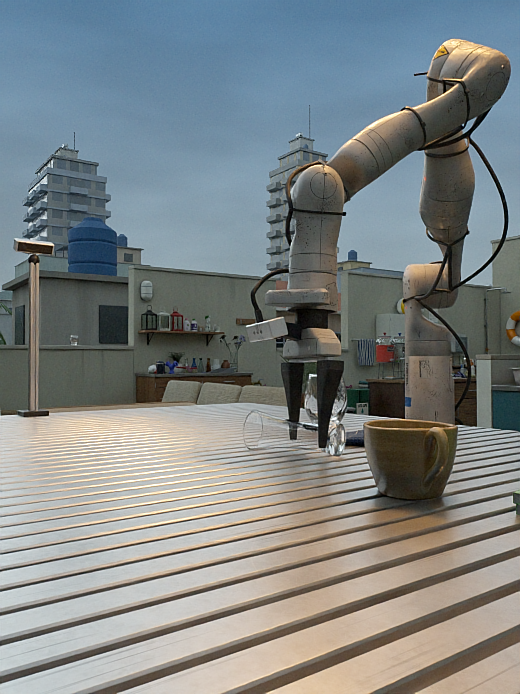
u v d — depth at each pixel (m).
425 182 1.042
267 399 3.449
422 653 0.277
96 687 0.250
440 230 1.078
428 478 0.558
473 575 0.376
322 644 0.285
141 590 0.352
